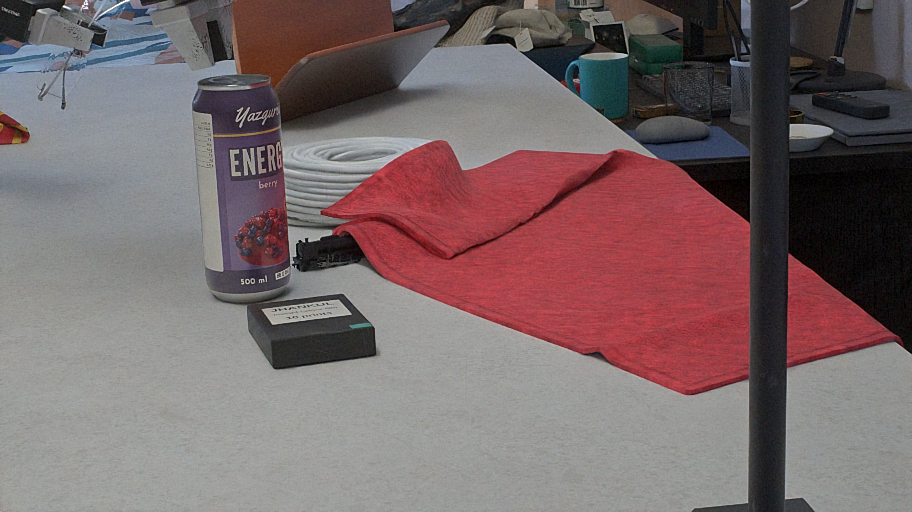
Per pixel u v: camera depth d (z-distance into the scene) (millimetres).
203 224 1268
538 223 1468
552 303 1230
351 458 959
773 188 767
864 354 1102
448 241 1372
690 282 1270
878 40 2953
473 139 1872
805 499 877
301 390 1076
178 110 2139
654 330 1137
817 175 2354
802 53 3267
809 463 925
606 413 1014
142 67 2531
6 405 1069
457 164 1539
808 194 2359
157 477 942
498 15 3151
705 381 1052
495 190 1547
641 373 1074
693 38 3261
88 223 1551
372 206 1427
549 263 1338
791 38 3431
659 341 1124
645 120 2636
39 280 1362
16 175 1779
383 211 1389
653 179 1620
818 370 1075
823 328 1147
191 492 919
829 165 2331
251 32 1952
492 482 917
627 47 3207
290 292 1299
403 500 898
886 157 2340
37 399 1078
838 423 982
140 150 1887
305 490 916
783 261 778
